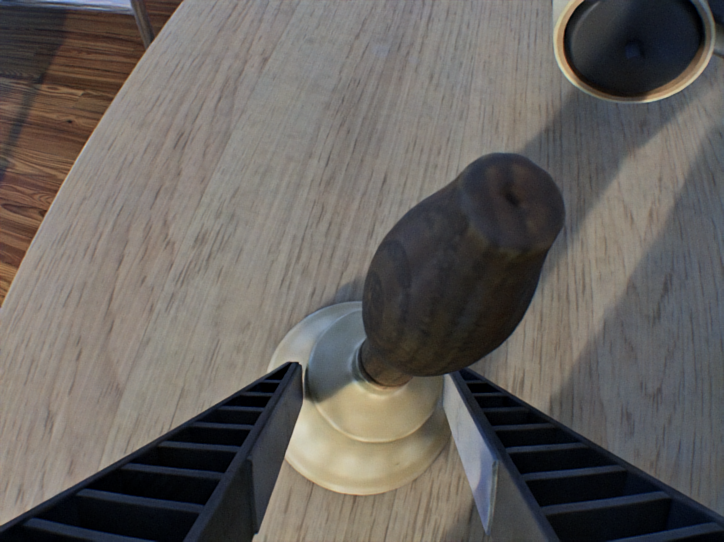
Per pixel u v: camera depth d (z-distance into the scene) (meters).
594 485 0.075
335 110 0.254
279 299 0.208
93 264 0.207
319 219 0.226
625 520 0.064
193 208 0.223
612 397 0.202
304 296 0.210
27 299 0.196
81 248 0.209
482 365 0.204
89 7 1.235
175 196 0.224
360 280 0.215
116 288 0.203
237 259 0.214
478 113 0.263
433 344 0.064
